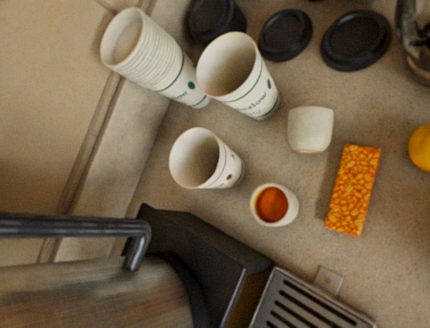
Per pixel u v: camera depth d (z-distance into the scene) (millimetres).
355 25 416
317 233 403
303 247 409
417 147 318
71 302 223
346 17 421
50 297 215
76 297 229
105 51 431
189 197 535
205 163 489
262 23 522
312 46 461
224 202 493
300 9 486
